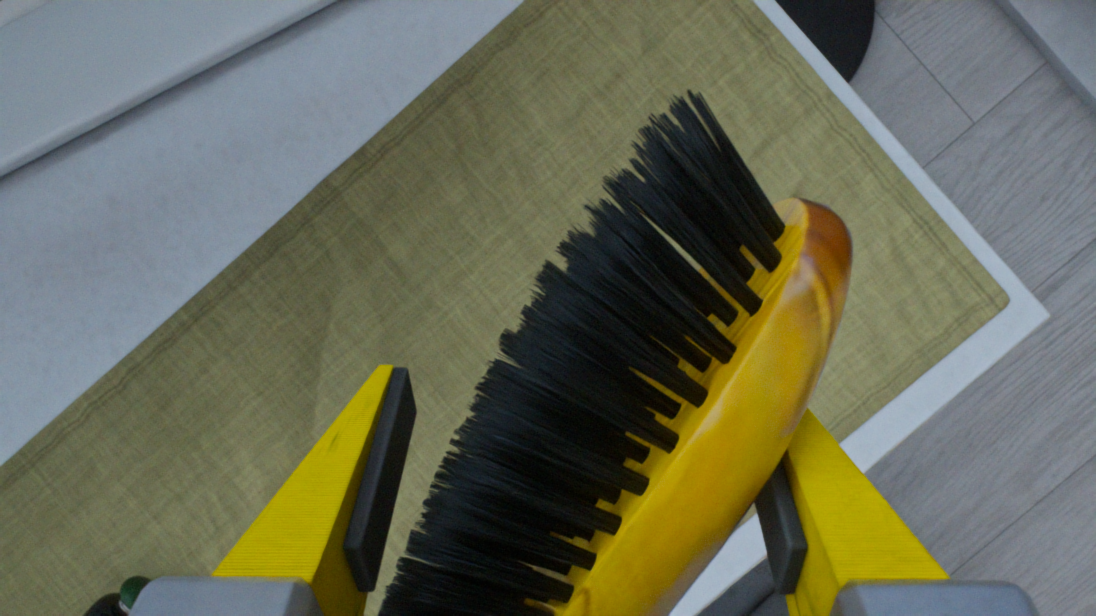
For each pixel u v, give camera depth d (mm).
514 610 82
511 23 319
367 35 322
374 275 322
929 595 61
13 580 330
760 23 315
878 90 846
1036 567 845
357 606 82
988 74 841
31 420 330
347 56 323
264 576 69
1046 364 842
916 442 849
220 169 325
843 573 67
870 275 314
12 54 315
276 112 324
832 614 65
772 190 315
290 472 324
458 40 321
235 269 324
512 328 320
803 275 70
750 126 315
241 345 325
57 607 329
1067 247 840
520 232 320
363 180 322
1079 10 819
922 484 849
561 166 319
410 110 321
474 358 319
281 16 311
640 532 74
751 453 70
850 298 315
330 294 323
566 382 69
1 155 315
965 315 313
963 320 313
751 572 709
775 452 71
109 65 313
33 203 328
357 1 322
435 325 320
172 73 313
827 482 77
